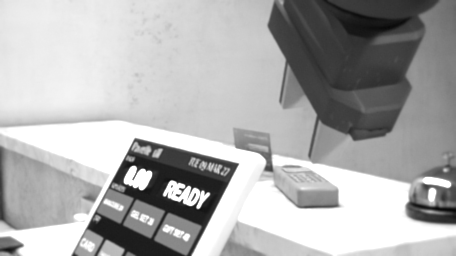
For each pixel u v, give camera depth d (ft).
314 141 1.830
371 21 1.566
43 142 5.091
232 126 6.848
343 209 3.077
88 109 6.260
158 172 2.939
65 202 4.794
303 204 3.090
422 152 7.821
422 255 2.649
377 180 3.664
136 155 3.144
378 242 2.592
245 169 2.523
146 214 2.849
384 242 2.591
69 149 4.768
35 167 5.252
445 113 7.902
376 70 1.617
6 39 5.922
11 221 5.834
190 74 6.621
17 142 5.325
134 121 6.442
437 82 7.815
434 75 7.789
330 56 1.623
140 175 3.035
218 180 2.602
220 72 6.743
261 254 2.968
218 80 6.742
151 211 2.832
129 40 6.352
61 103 6.158
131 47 6.366
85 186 4.487
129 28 6.342
